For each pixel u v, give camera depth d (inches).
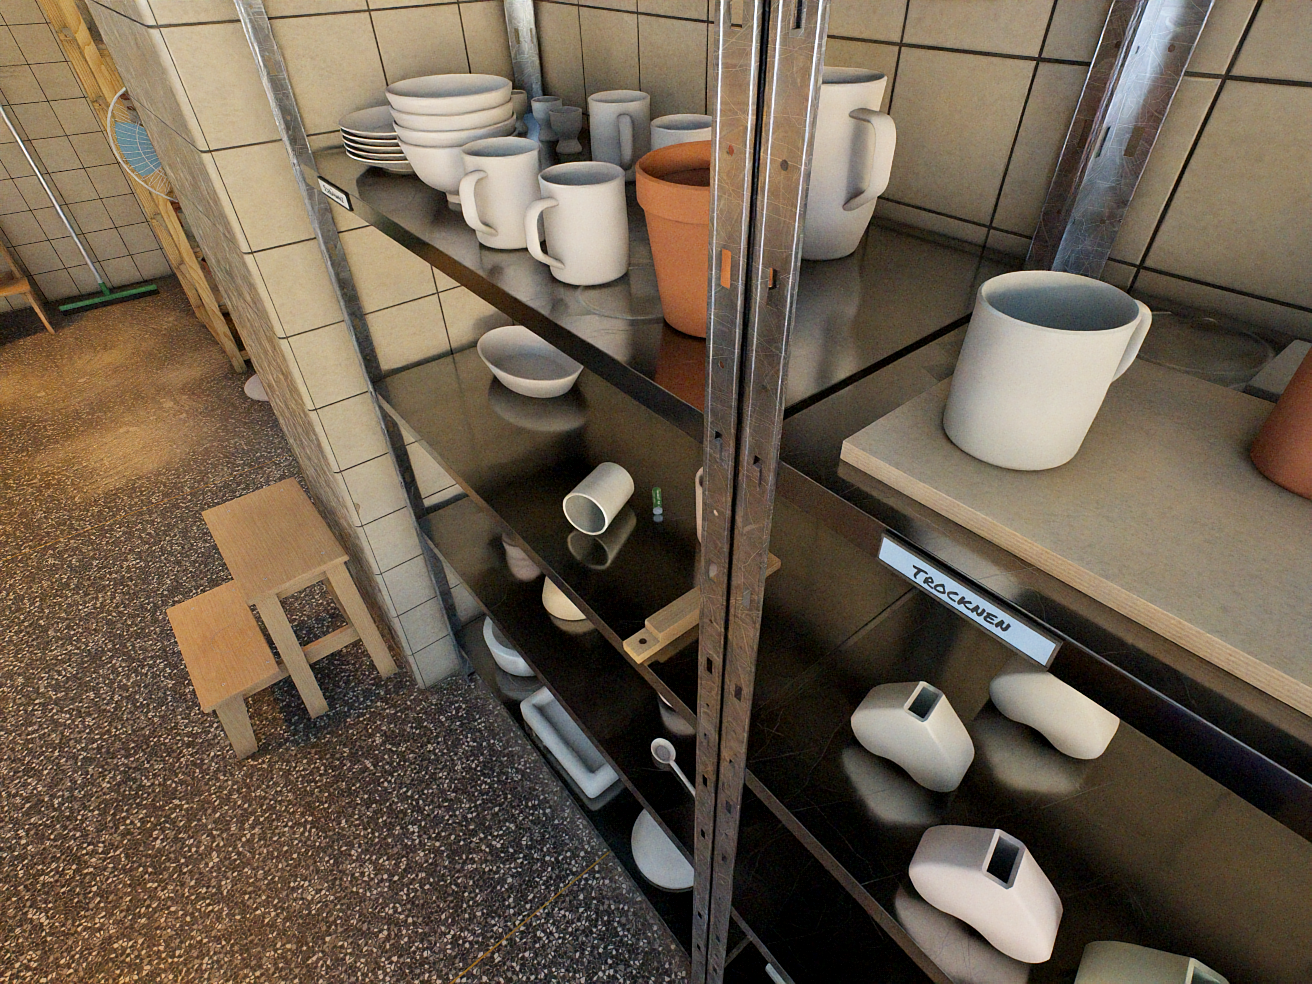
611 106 36.06
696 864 39.55
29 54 137.16
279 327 49.34
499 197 29.62
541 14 47.47
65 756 72.27
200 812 67.31
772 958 36.52
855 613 35.39
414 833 65.11
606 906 59.98
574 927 58.84
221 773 70.25
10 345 141.30
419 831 65.23
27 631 84.97
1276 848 26.54
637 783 43.63
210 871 63.20
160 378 130.42
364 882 62.02
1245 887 25.54
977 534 16.57
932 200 31.49
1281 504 16.26
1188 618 13.80
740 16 35.36
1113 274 27.18
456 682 77.61
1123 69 22.97
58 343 141.70
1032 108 26.99
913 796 28.15
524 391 51.50
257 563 65.75
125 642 83.24
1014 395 16.15
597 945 57.80
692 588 36.93
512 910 59.95
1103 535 15.61
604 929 58.67
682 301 23.61
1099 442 18.24
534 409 50.63
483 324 59.24
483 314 58.79
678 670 32.98
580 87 47.45
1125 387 20.21
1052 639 14.38
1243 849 26.52
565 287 28.01
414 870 62.64
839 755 29.54
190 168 47.53
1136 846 26.61
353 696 76.60
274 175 44.83
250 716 75.09
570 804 66.76
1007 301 17.66
